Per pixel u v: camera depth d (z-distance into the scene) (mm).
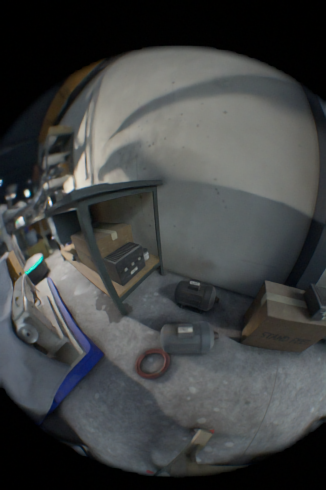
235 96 195
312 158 221
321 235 324
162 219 921
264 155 386
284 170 373
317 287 347
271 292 494
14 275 340
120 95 308
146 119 481
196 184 666
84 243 727
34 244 1181
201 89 220
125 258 729
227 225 718
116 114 476
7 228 410
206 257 916
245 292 901
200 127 433
